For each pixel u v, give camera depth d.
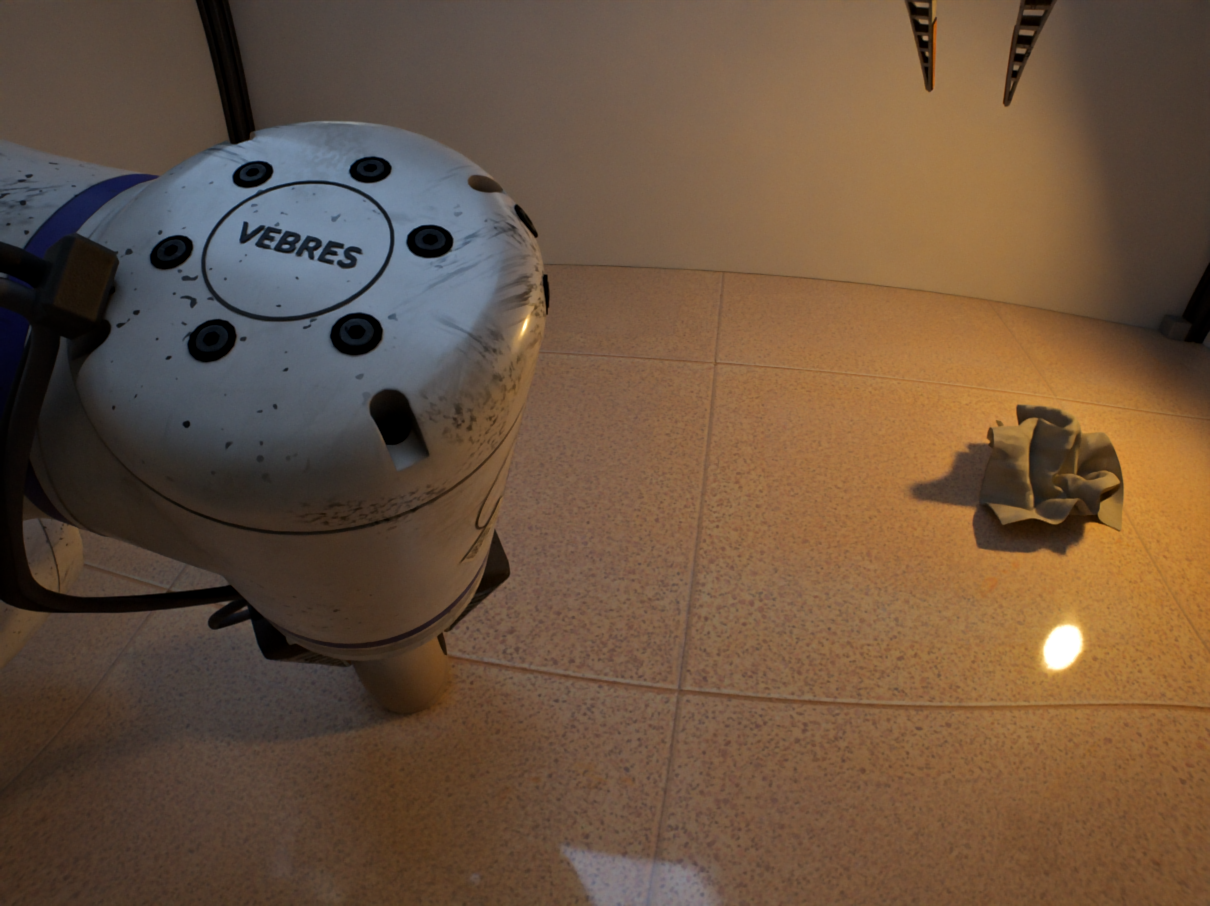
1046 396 0.748
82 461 0.107
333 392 0.096
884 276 1.024
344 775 0.387
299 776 0.383
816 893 0.317
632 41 0.864
